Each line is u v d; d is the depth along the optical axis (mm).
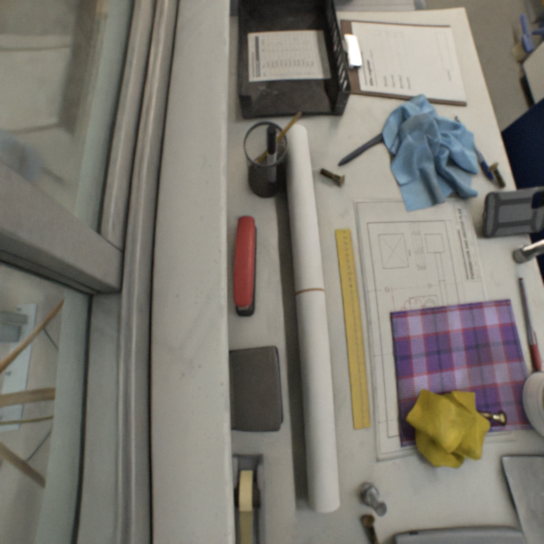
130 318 218
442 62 629
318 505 394
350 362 482
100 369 209
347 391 475
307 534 424
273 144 448
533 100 1498
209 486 217
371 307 505
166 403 232
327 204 549
